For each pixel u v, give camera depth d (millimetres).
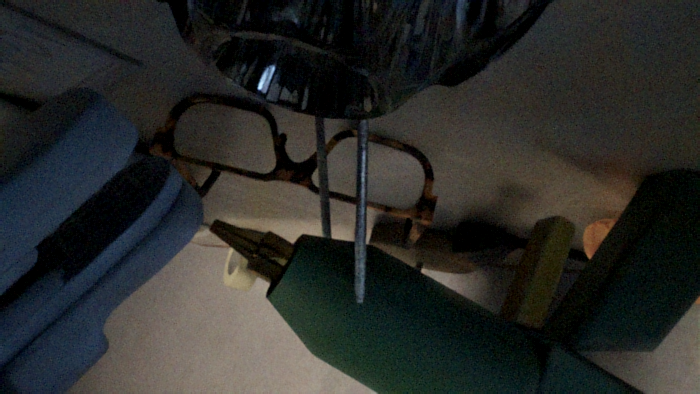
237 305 843
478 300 579
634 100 228
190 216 134
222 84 306
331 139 317
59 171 119
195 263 954
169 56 290
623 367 475
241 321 825
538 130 269
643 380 464
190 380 864
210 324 874
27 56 331
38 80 364
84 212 142
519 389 232
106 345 129
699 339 448
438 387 229
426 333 228
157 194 130
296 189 467
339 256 232
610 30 192
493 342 235
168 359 920
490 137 288
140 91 345
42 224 120
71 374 127
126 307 1063
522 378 233
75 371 127
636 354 472
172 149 320
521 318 251
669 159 267
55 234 144
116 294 128
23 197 118
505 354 234
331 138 317
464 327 233
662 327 256
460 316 235
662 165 274
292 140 361
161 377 918
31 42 311
